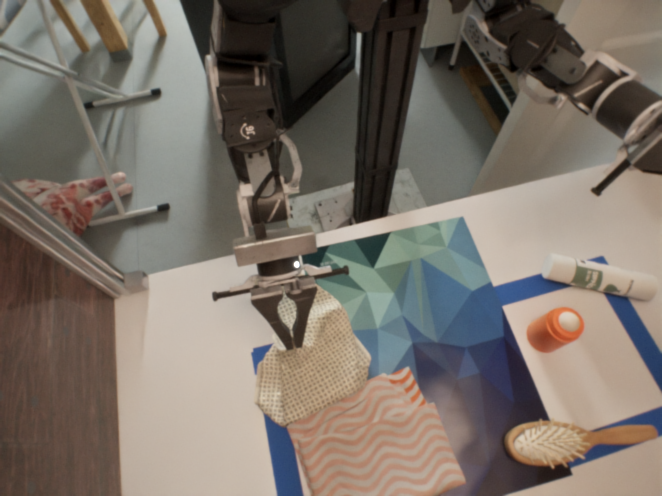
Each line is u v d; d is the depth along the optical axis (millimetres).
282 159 1735
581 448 511
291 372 580
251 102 528
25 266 456
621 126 435
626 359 594
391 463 533
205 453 552
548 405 569
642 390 573
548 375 587
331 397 559
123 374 602
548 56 500
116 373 603
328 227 1024
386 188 800
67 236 511
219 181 1691
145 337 627
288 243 439
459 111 1836
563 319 536
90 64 2049
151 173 1719
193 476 539
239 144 482
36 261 478
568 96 486
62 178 1720
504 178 1191
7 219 429
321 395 559
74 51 2101
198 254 1539
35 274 470
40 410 421
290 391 566
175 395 587
